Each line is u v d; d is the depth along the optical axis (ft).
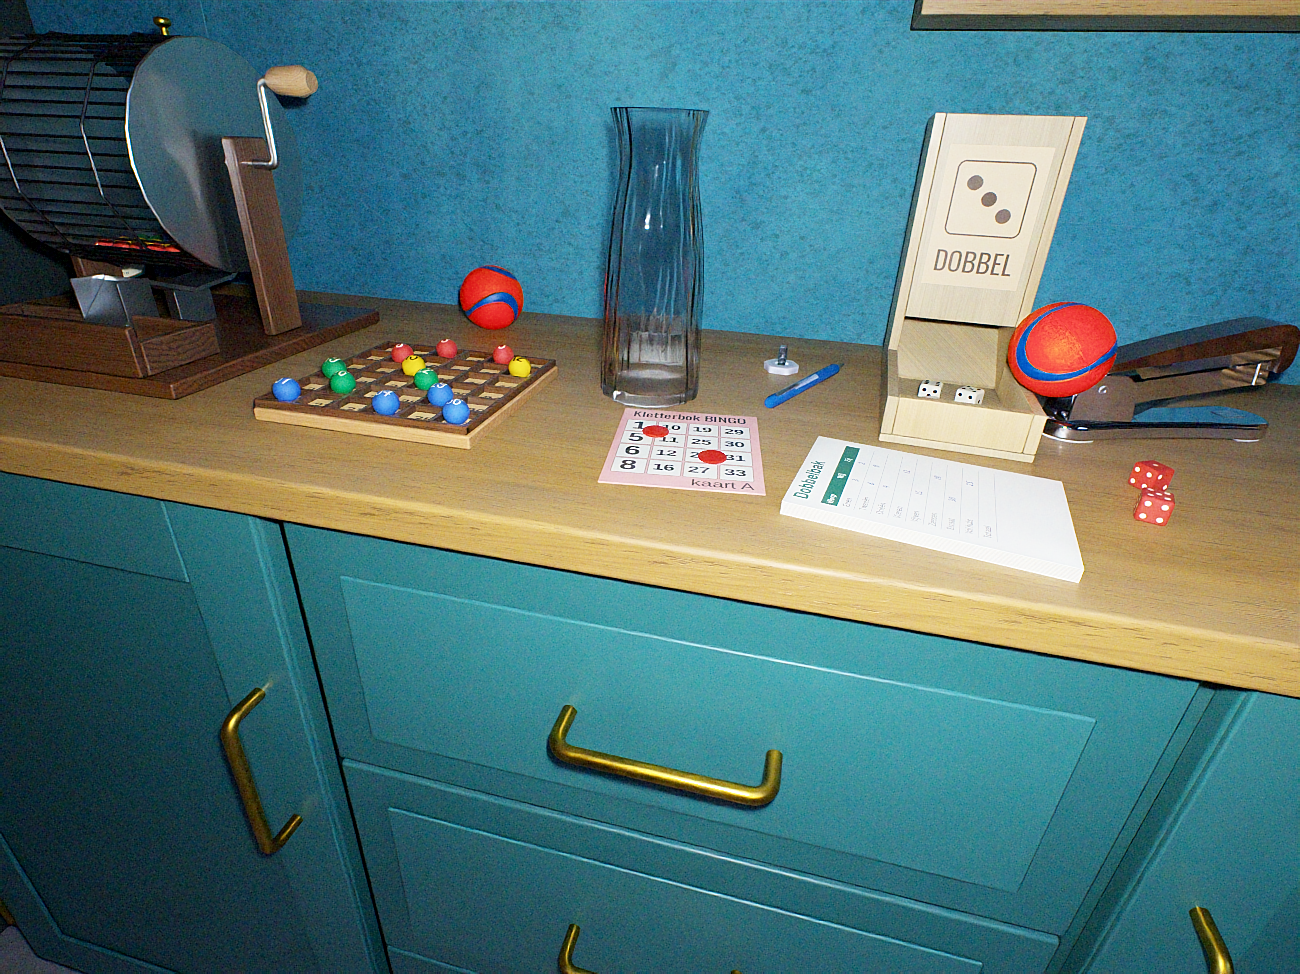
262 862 2.032
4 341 1.669
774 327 2.441
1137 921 1.278
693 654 1.263
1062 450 1.554
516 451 1.440
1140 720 1.113
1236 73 1.845
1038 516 1.210
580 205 2.418
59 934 2.648
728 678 1.268
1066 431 1.588
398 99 2.409
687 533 1.164
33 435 1.423
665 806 1.467
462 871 1.769
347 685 1.569
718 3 2.058
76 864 2.356
